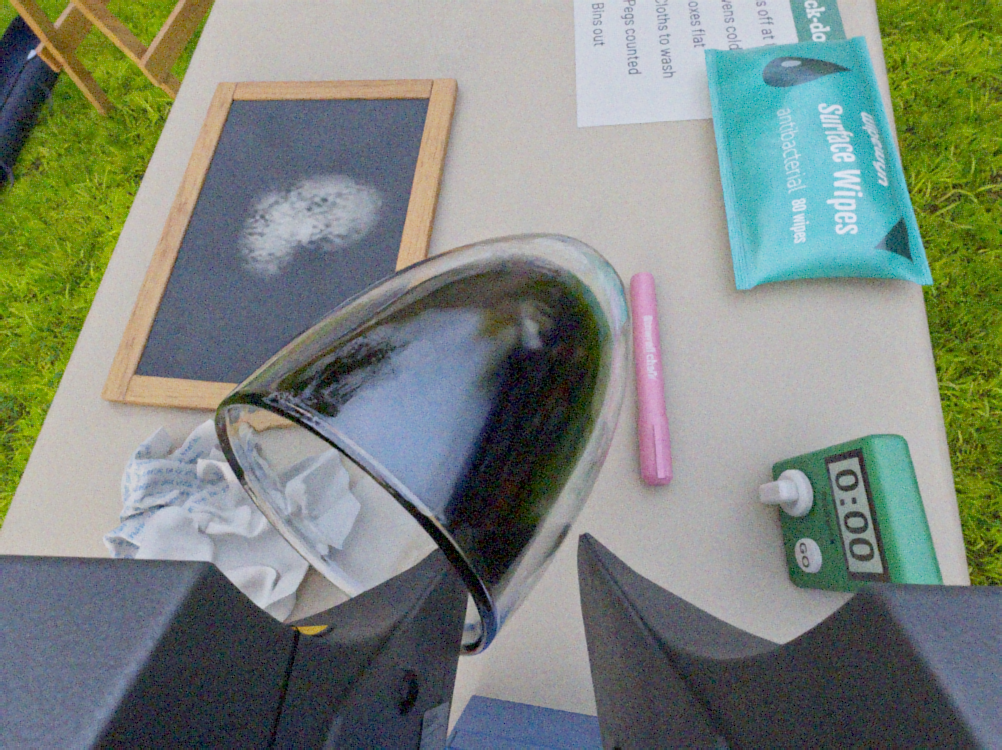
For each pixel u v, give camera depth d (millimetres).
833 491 254
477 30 461
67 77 1638
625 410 331
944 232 1099
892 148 353
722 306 346
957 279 1081
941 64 1263
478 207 398
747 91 367
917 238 330
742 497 305
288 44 486
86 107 1589
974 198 1116
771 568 291
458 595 117
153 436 339
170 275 402
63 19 1358
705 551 298
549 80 431
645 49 428
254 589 315
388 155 416
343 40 478
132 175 1456
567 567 304
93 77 1619
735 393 326
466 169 411
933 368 319
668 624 72
